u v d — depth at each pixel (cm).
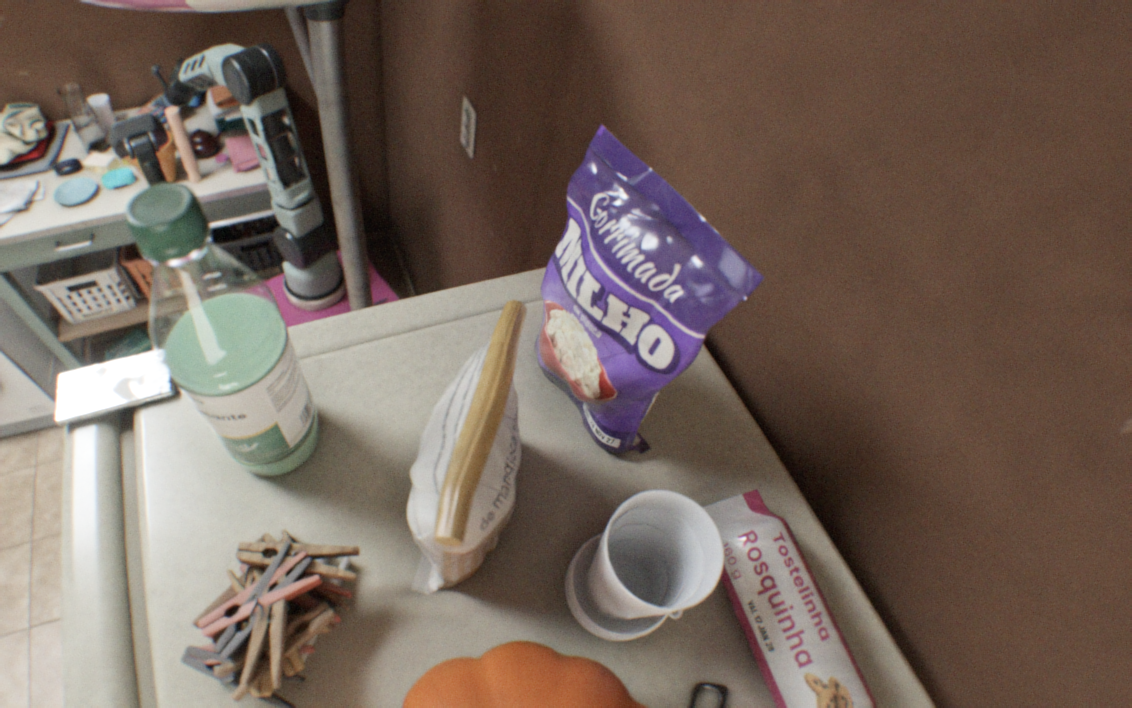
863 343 42.5
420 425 43.3
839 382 45.8
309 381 43.8
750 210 50.6
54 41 135.1
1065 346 28.3
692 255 30.6
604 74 66.2
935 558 39.8
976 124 29.9
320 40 54.3
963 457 36.1
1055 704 32.0
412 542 37.7
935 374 37.0
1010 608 34.4
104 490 35.7
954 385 35.7
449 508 24.1
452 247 156.9
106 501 35.3
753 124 47.1
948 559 38.7
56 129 146.6
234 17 154.5
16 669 132.6
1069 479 29.4
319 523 37.3
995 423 33.4
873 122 36.4
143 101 160.9
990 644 36.2
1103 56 23.0
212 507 36.4
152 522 34.8
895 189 36.3
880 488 43.9
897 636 44.8
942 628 40.1
